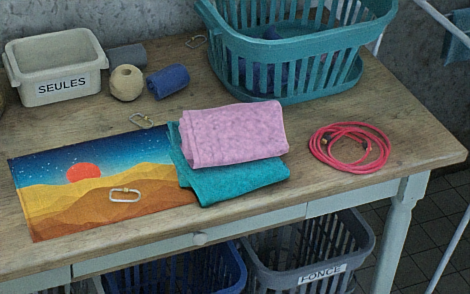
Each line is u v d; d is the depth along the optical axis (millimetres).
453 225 2517
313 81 1711
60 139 1659
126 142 1647
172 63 1872
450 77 2414
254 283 1850
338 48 1663
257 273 1813
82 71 1716
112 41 1932
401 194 1719
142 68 1853
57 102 1757
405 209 1750
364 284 2335
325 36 1605
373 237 1840
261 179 1523
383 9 1739
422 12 2218
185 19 1963
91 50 1798
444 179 2682
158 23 1943
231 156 1524
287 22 1966
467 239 2471
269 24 1952
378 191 1707
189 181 1513
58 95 1745
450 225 2517
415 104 1745
